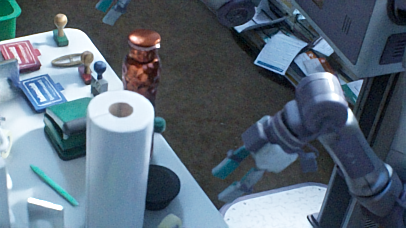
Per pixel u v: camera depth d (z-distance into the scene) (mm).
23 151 1363
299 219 1954
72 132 1292
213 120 2659
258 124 1057
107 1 1552
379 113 1579
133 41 1195
